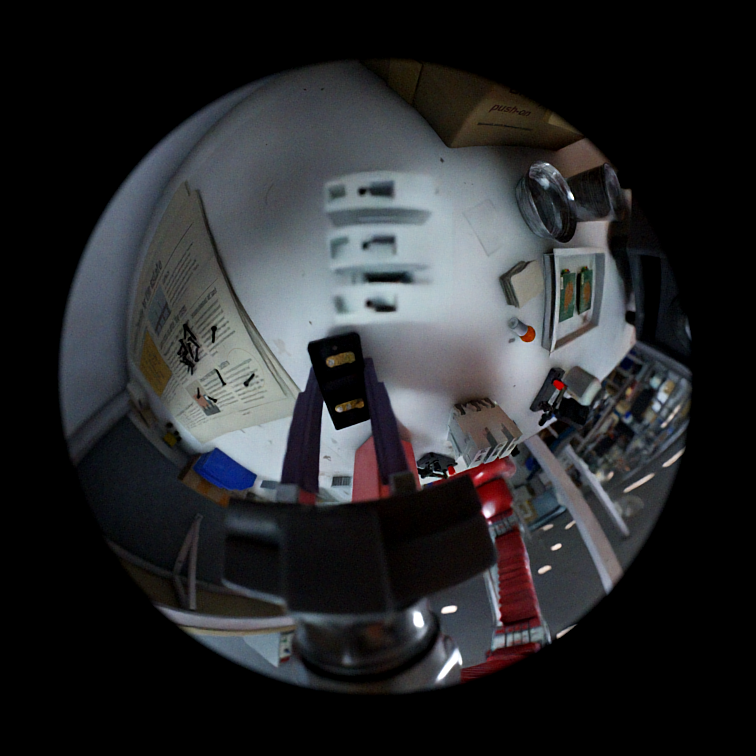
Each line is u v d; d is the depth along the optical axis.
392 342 0.163
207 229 0.074
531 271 0.096
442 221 0.060
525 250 0.100
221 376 0.171
